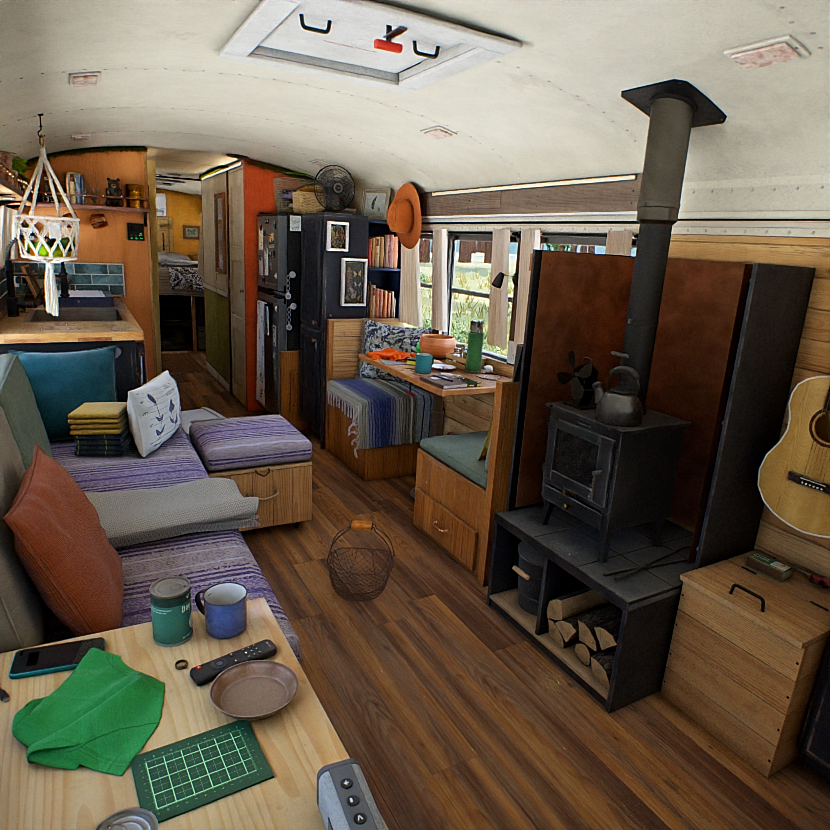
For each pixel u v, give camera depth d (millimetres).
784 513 1777
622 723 1827
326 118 2845
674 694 1909
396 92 2279
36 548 1162
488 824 1474
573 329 2211
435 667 2035
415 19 1477
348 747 1684
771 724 1624
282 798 846
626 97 1874
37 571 1178
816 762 1655
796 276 1748
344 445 3832
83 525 1355
